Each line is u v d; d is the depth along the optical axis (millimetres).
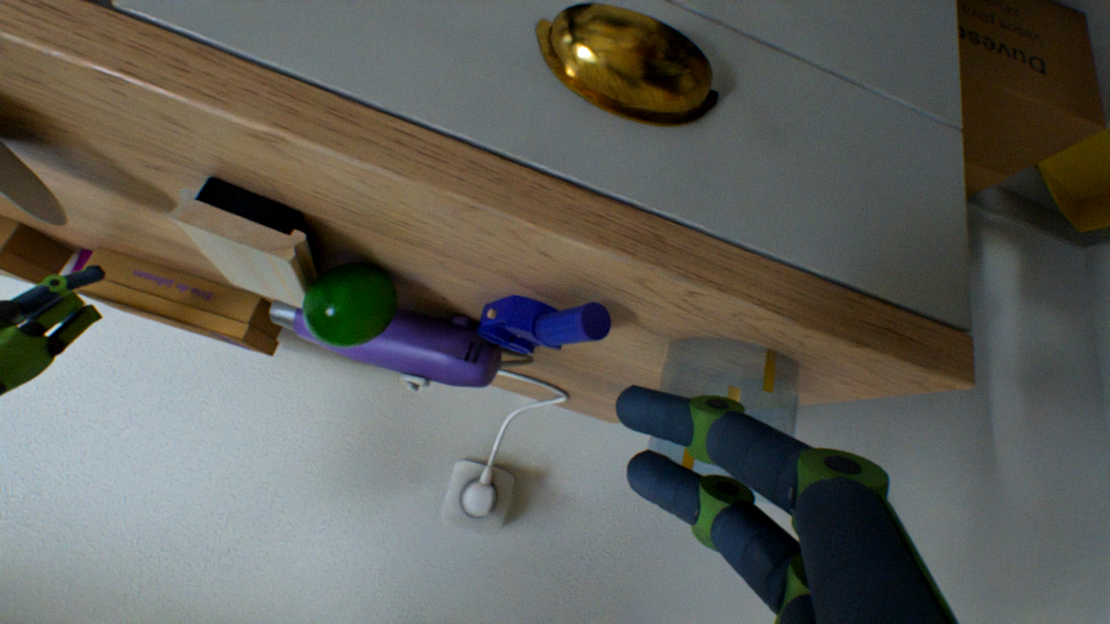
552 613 643
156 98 194
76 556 550
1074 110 665
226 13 205
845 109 277
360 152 201
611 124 235
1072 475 914
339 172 210
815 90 276
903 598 62
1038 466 902
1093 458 938
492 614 627
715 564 711
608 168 227
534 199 213
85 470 575
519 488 680
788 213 244
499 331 321
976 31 682
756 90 265
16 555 538
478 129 217
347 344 303
